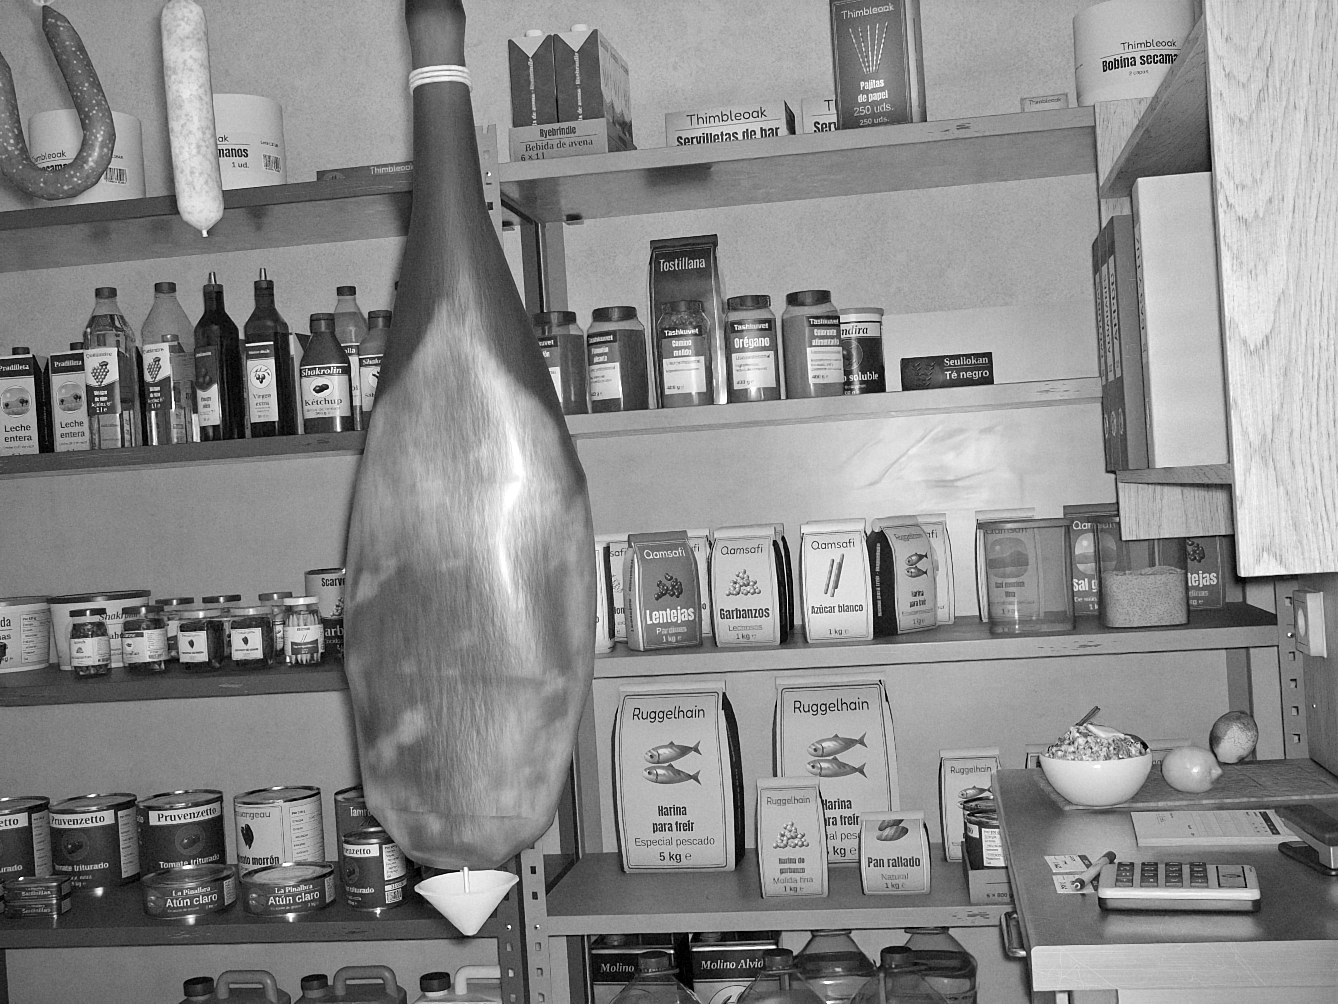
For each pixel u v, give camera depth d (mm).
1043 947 1457
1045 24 2847
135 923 2672
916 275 2888
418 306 1453
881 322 2760
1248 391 1423
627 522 2974
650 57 2954
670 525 2962
